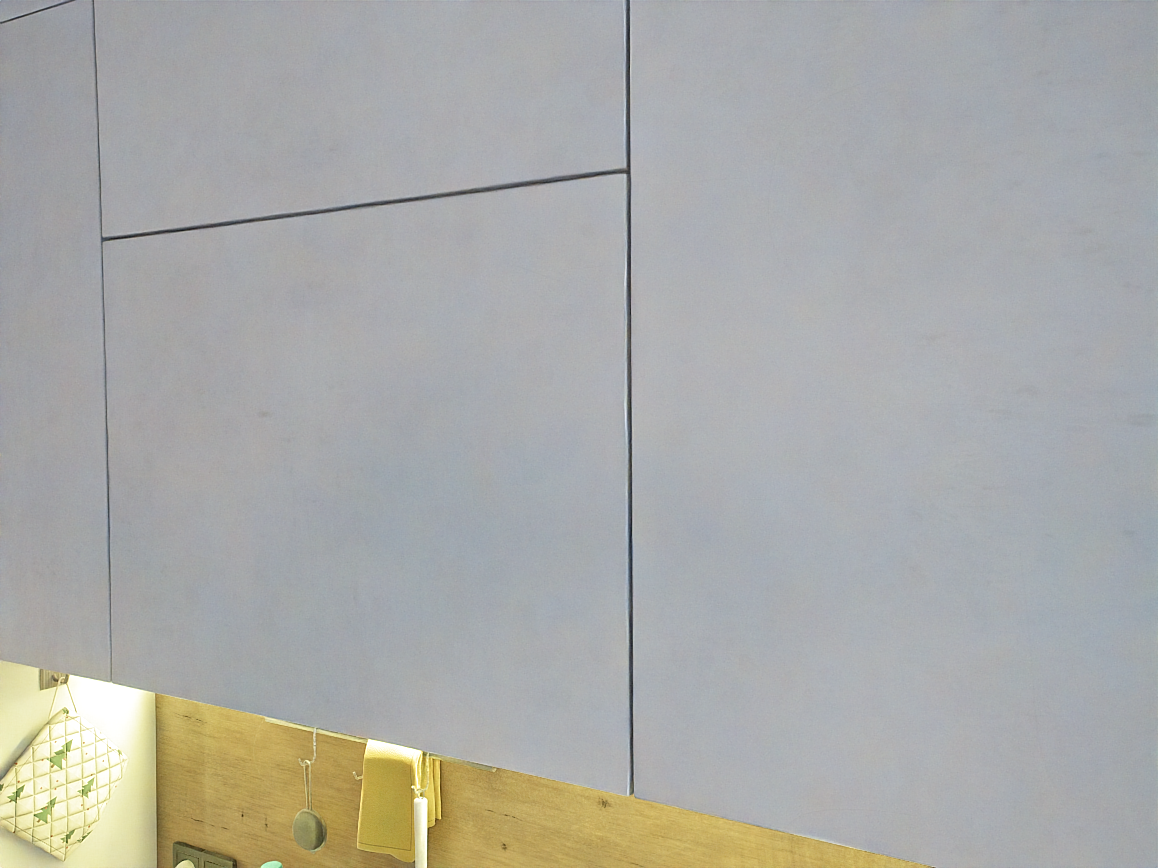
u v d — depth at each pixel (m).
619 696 0.985
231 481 1.259
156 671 1.344
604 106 0.972
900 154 0.833
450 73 1.065
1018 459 0.794
